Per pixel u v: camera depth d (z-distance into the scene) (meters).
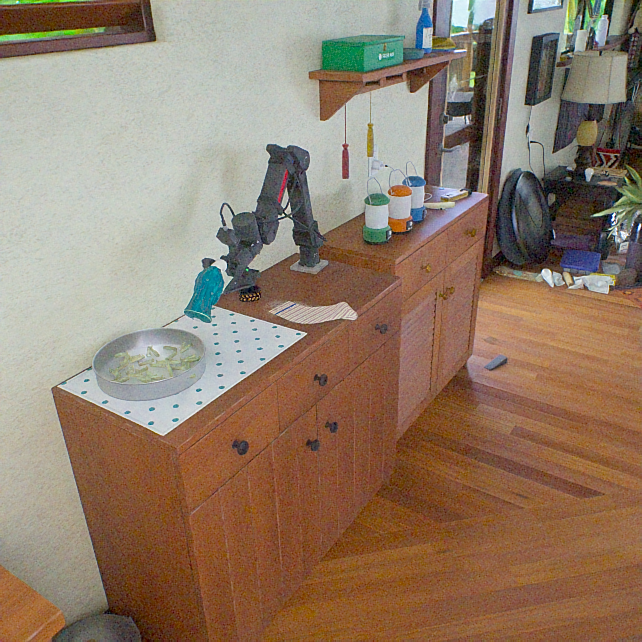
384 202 2.151
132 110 1.496
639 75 5.829
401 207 2.255
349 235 2.307
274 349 1.619
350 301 1.854
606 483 2.378
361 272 2.036
